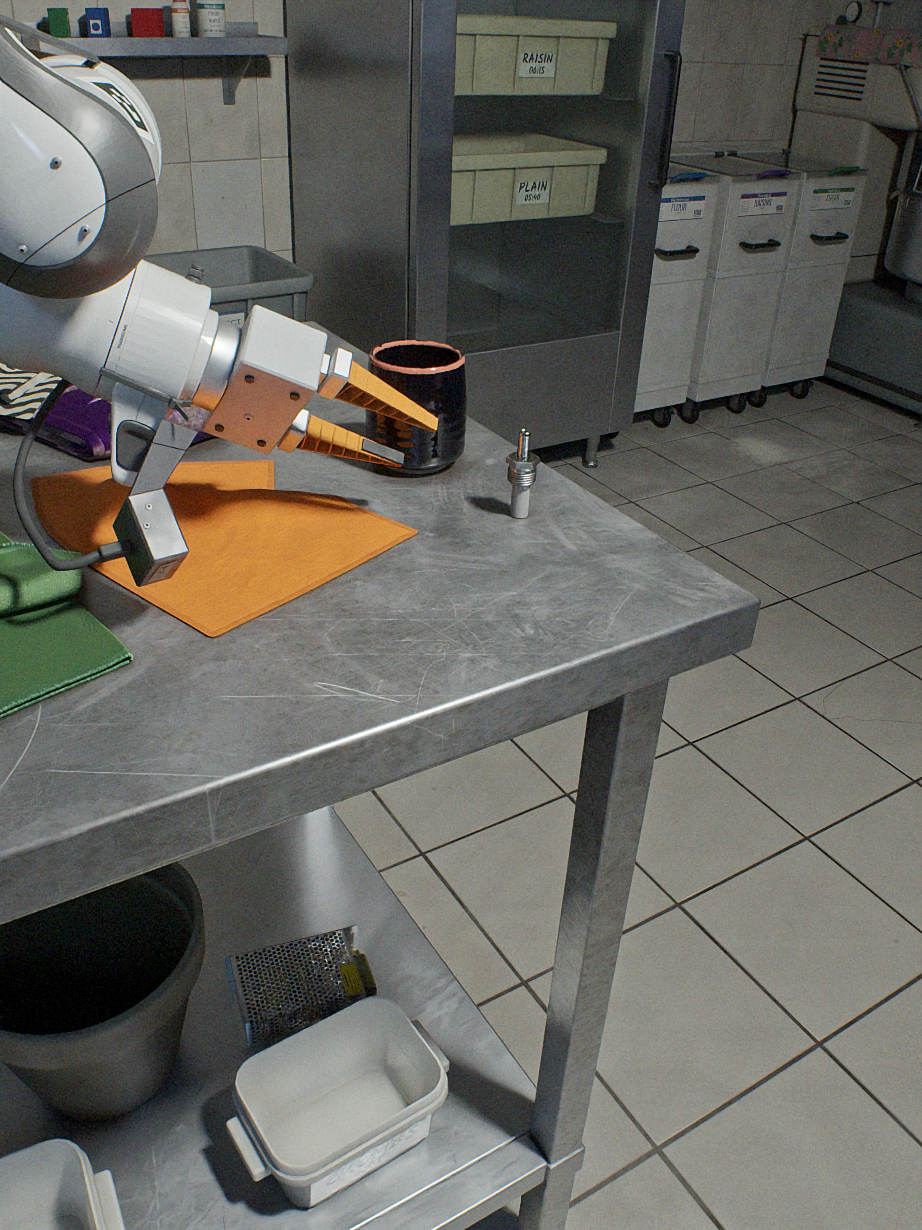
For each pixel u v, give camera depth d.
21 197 0.448
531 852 1.702
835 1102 1.325
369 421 0.787
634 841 0.785
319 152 2.612
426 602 0.638
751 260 3.147
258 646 0.589
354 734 0.525
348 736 0.523
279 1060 1.002
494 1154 1.008
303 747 0.514
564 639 0.608
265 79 2.666
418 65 2.124
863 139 3.395
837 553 2.666
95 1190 0.873
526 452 0.718
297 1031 1.115
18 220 0.453
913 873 1.688
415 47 2.116
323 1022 1.018
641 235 2.645
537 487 0.791
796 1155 1.261
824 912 1.610
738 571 2.560
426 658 0.586
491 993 1.458
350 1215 0.949
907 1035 1.417
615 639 0.611
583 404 2.819
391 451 0.717
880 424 3.506
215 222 2.780
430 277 2.377
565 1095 0.940
